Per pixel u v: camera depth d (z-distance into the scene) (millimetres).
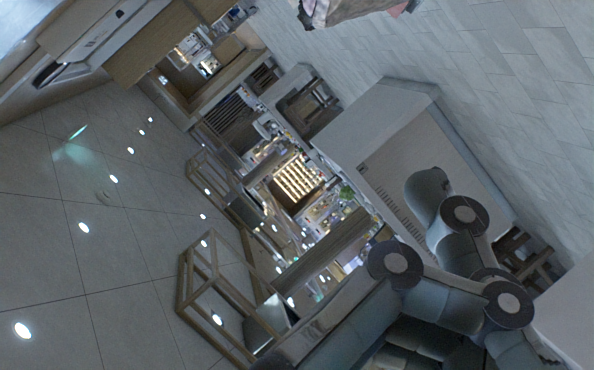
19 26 2067
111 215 4226
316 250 6268
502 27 2391
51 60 3046
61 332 2547
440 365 155
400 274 129
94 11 2299
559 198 3361
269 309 4794
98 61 5224
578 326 1514
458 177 4261
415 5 1851
